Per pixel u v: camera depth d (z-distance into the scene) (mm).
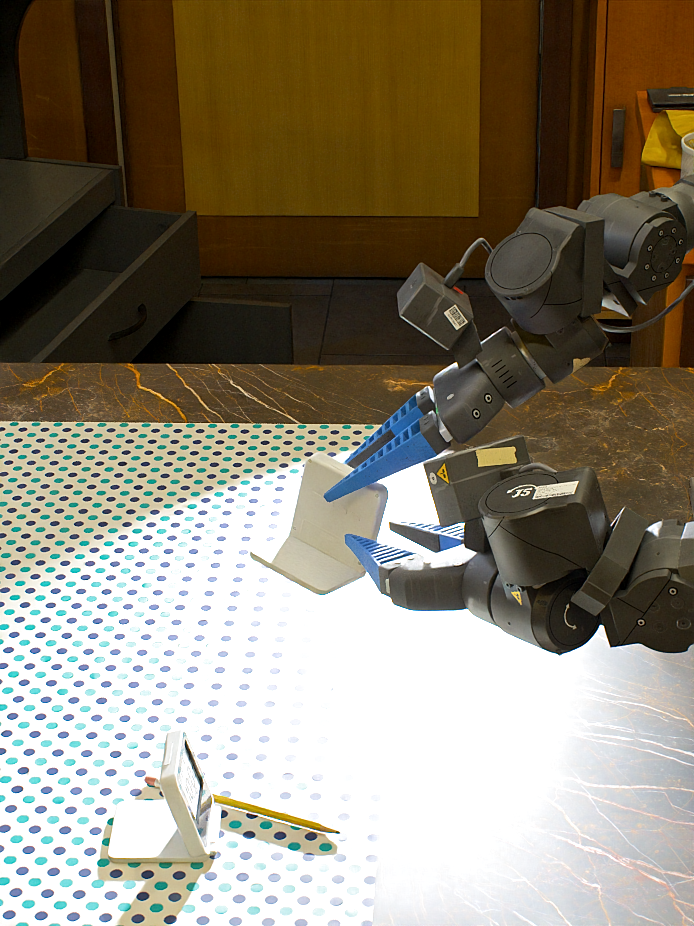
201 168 4286
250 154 4261
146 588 1832
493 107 4172
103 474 2024
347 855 1496
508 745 1612
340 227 4338
